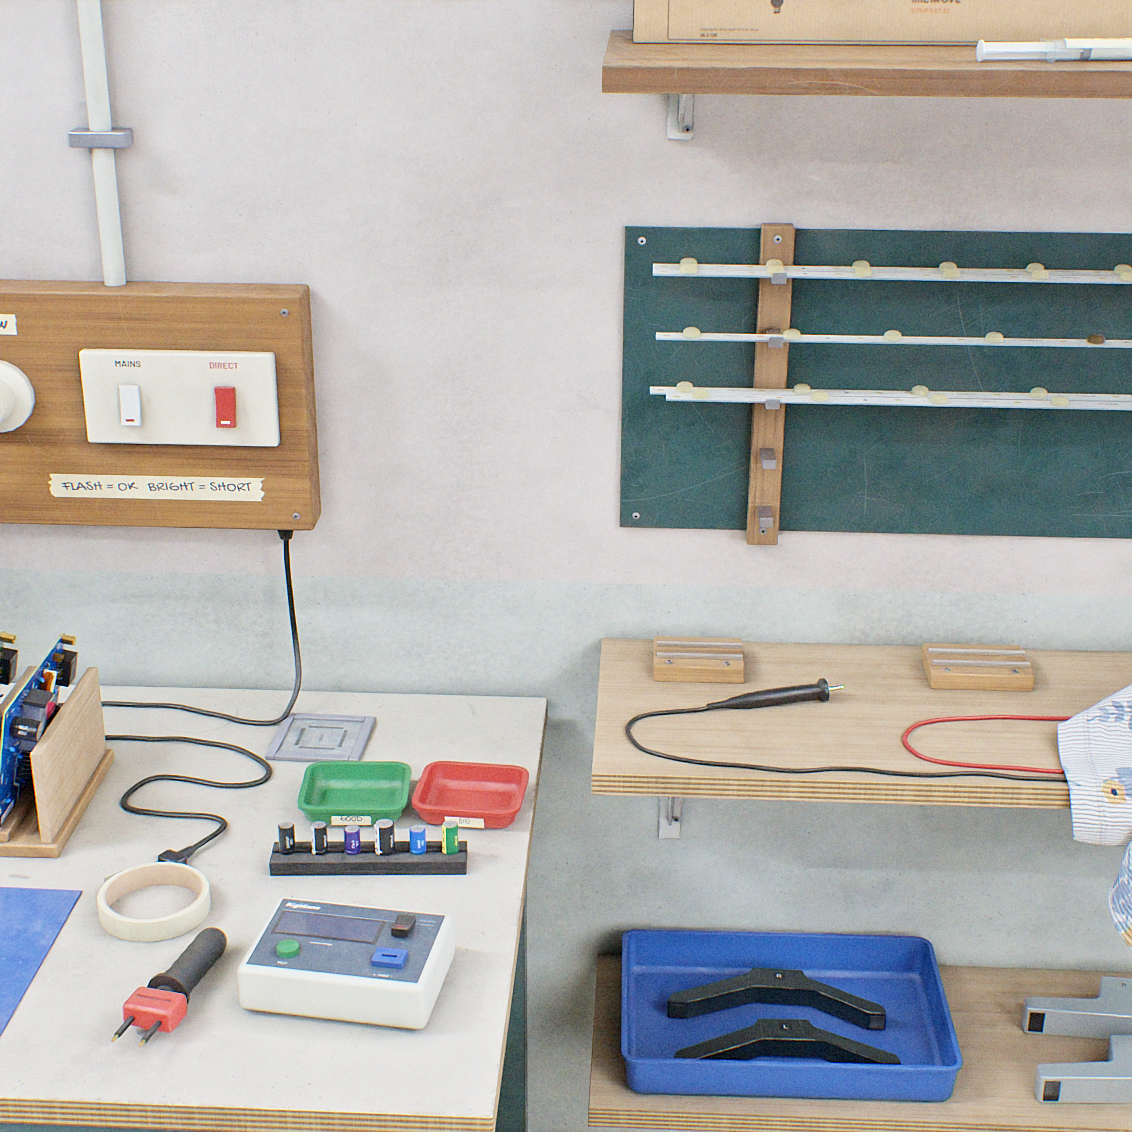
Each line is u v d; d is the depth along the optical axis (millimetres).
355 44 1505
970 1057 1692
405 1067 1217
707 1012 1743
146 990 1254
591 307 1582
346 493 1664
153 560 1702
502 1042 1243
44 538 1699
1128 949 1809
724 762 1476
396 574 1693
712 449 1620
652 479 1635
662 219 1548
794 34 1391
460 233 1563
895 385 1588
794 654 1671
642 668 1644
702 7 1387
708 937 1801
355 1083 1202
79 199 1570
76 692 1521
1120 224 1527
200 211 1568
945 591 1668
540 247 1563
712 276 1507
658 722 1547
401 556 1686
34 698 1453
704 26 1392
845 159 1519
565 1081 1913
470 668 1727
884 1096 1629
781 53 1348
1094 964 1818
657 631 1701
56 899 1399
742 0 1383
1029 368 1575
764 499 1624
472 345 1601
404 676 1735
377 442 1643
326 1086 1199
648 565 1675
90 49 1496
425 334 1600
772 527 1634
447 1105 1182
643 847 1794
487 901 1401
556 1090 1918
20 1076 1208
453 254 1570
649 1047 1702
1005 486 1618
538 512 1660
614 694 1596
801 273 1511
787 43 1394
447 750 1624
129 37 1513
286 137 1539
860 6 1381
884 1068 1610
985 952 1820
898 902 1803
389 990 1237
